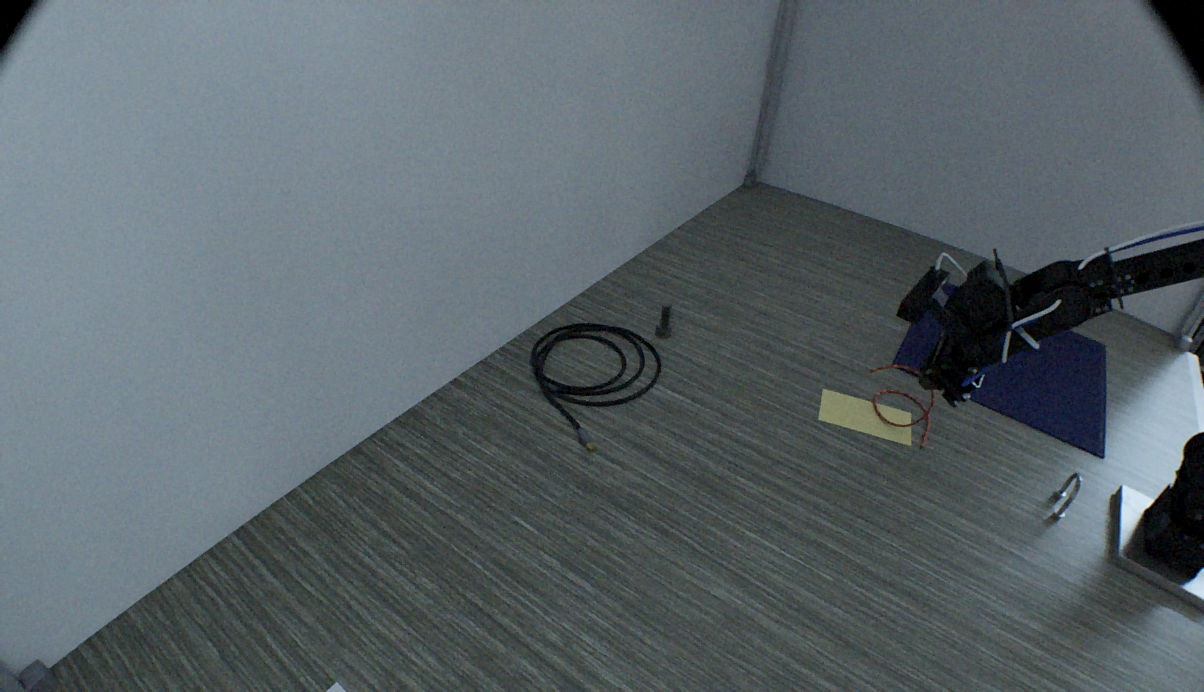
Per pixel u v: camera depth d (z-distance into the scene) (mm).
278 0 525
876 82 1378
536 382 1005
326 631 667
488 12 733
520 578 731
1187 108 990
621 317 1159
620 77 1015
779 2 1379
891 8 1270
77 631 616
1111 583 742
